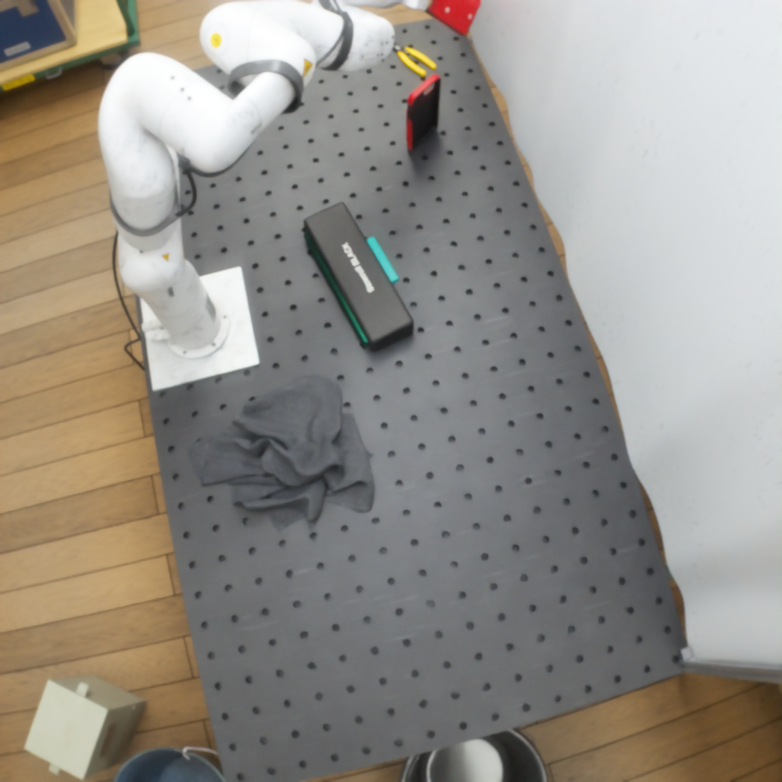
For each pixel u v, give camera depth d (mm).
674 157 829
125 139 774
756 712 1778
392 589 1158
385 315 1244
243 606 1151
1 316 2156
